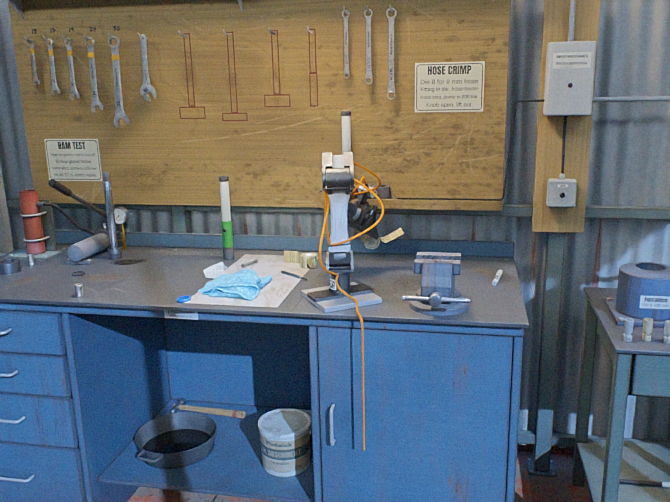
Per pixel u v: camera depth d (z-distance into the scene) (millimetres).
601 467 2359
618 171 2377
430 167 2408
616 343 1907
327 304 1941
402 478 2038
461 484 2004
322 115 2436
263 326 2706
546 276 2462
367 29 2297
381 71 2356
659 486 2238
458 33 2274
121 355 2461
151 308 2012
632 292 2050
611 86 2299
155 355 2732
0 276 2353
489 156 2358
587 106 2202
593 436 2620
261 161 2526
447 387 1933
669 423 2564
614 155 2370
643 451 2452
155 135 2583
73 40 2550
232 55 2445
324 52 2378
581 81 2186
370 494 2074
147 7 2461
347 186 1862
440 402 1949
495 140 2340
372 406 1996
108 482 2313
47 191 2737
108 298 2087
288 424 2325
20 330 2155
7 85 2755
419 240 2499
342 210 1908
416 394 1958
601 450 2465
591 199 2423
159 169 2615
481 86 2303
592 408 2621
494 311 1899
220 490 2236
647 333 1915
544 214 2389
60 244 2802
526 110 2385
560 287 2461
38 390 2202
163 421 2589
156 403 2753
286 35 2389
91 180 2685
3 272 2372
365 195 2221
